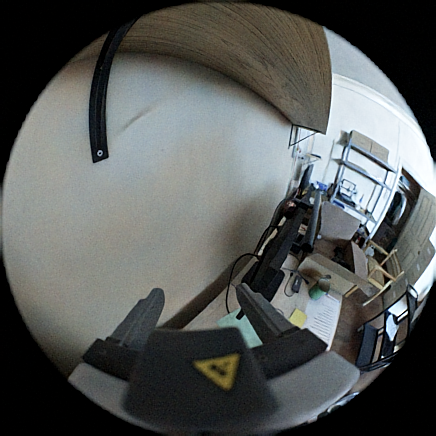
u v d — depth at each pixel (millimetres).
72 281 119
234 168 365
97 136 86
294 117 437
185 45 63
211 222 395
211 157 279
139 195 192
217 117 232
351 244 660
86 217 129
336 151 1632
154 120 148
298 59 64
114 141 121
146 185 194
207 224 383
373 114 641
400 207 920
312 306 467
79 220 120
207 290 636
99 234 155
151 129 153
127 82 80
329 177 1953
